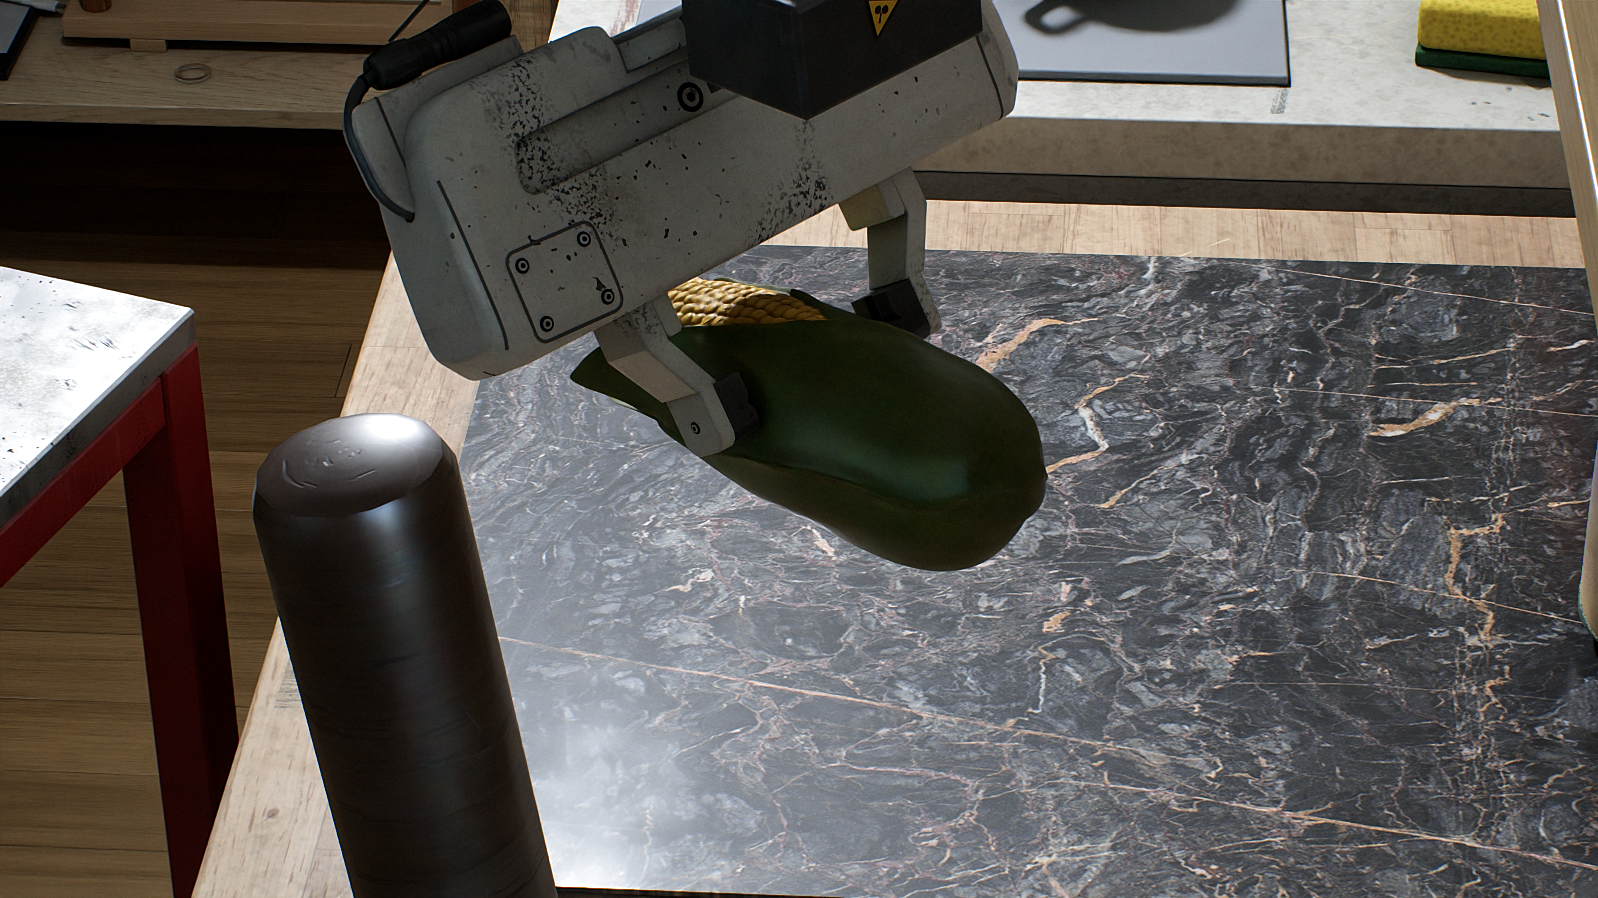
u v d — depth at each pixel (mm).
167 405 1640
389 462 541
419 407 1623
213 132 3619
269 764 1425
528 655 1474
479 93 1055
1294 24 1858
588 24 1864
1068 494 1561
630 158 1078
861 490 1085
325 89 3260
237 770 1423
